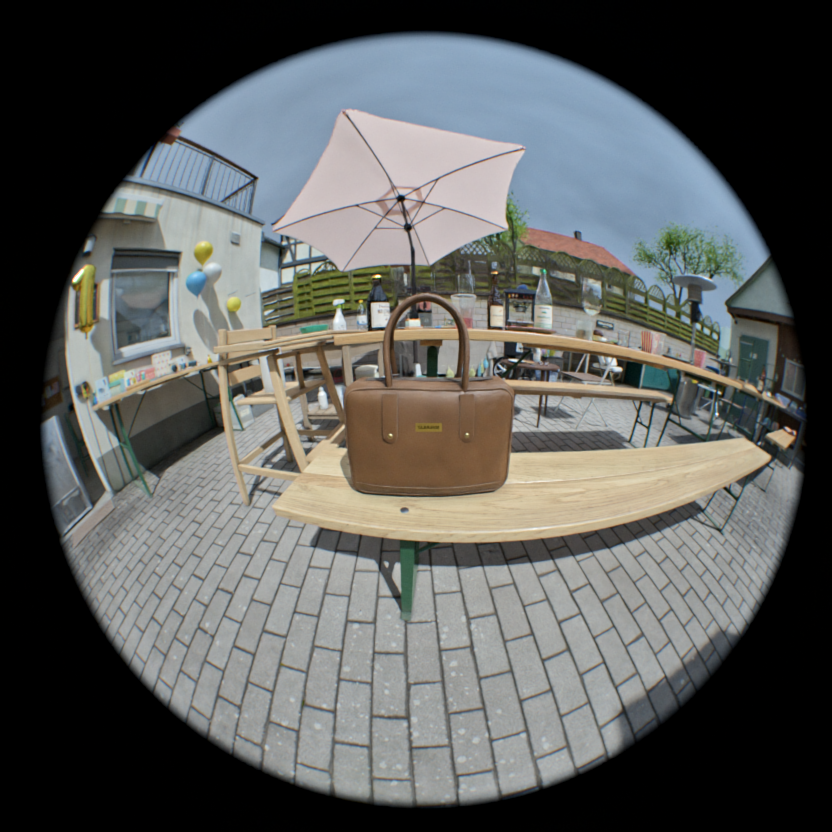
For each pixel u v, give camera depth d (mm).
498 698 244
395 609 531
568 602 472
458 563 696
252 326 2446
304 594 539
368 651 392
